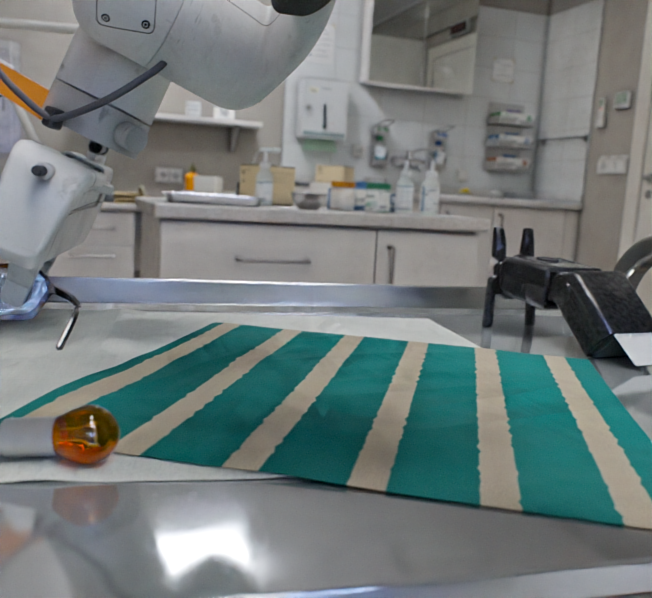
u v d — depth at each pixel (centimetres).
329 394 39.7
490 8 453.6
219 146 415.8
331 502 26.3
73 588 19.8
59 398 35.0
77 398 35.2
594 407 40.3
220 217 192.3
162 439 31.2
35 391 37.3
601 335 52.6
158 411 35.0
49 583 19.9
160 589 20.0
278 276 202.5
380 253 211.1
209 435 32.0
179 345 49.7
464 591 21.7
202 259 195.1
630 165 394.8
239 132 418.1
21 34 375.0
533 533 24.7
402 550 23.0
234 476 27.9
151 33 44.2
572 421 37.3
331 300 69.7
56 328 53.4
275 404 37.1
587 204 431.5
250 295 67.6
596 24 423.8
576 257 440.7
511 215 423.5
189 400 37.1
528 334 63.0
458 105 457.4
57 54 381.8
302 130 416.1
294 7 39.7
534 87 472.2
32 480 26.6
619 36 406.8
